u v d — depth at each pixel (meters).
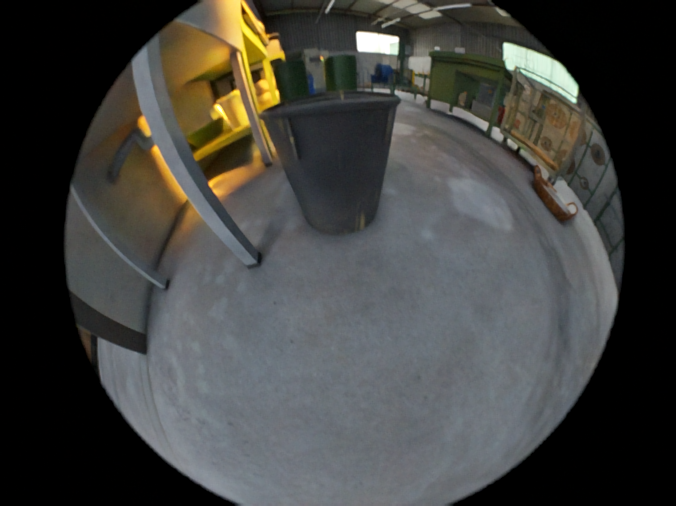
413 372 0.195
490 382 0.141
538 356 0.115
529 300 0.208
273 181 0.524
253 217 0.424
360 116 0.151
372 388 0.188
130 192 0.200
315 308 0.275
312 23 1.962
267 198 0.468
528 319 0.184
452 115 1.456
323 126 0.155
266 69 0.684
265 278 0.313
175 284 0.306
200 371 0.181
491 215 0.373
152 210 0.341
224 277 0.318
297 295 0.290
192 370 0.177
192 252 0.370
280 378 0.200
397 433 0.128
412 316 0.252
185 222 0.468
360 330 0.248
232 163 0.722
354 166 0.214
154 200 0.350
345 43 3.069
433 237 0.343
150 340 0.183
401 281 0.292
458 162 0.561
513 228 0.338
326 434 0.136
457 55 0.589
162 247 0.396
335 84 0.272
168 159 0.103
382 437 0.126
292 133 0.163
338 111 0.141
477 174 0.509
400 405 0.163
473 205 0.399
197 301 0.280
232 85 0.927
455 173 0.503
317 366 0.215
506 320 0.205
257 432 0.123
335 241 0.355
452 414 0.127
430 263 0.307
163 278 0.287
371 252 0.333
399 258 0.320
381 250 0.334
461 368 0.179
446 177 0.484
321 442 0.125
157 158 0.327
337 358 0.223
